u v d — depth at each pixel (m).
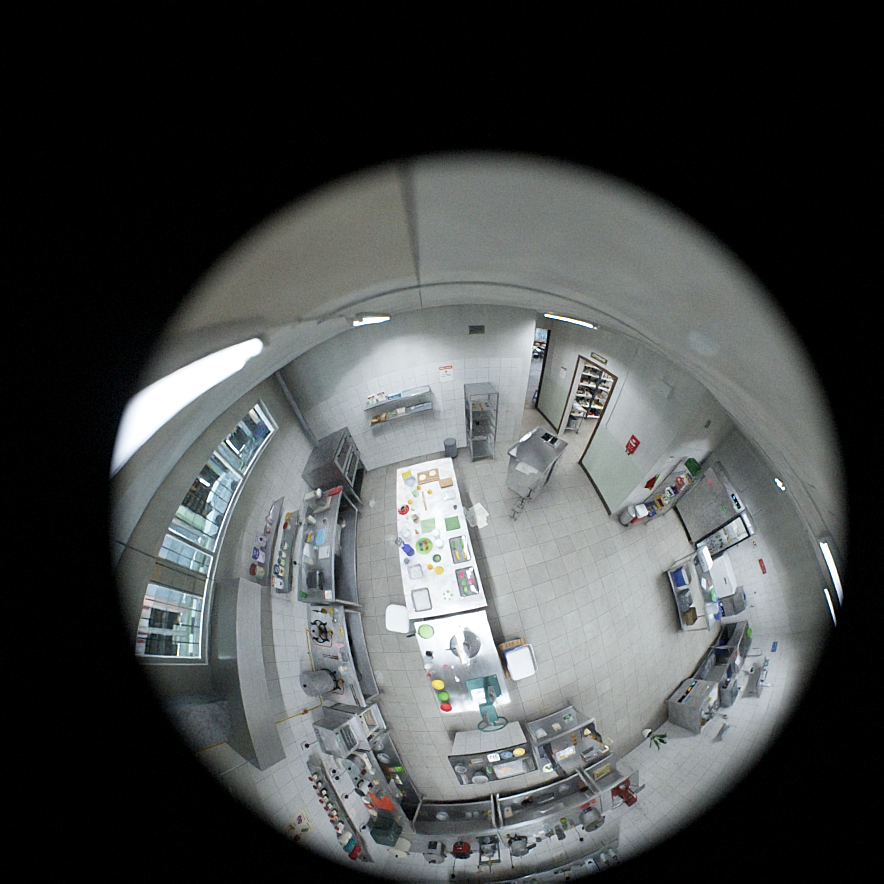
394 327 1.461
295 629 1.311
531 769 0.732
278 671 0.725
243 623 0.411
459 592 1.840
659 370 1.083
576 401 4.294
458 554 2.029
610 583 2.625
